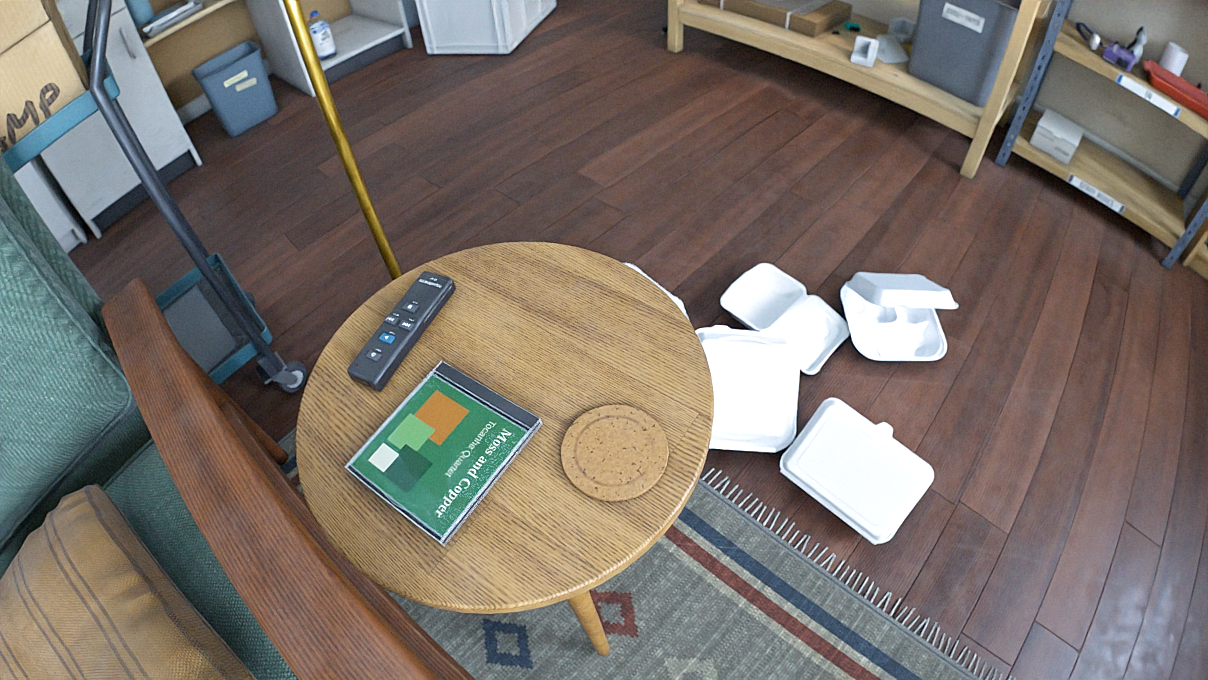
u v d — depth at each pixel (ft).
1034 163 5.510
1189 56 3.811
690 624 2.863
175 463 1.362
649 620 2.885
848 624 2.801
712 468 3.450
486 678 2.693
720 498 3.309
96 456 2.072
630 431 1.665
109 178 5.037
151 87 4.921
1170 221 4.417
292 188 5.458
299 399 3.821
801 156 5.423
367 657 1.043
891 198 5.021
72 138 4.406
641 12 7.923
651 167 5.322
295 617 1.095
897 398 3.697
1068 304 4.182
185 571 1.648
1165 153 4.671
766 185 5.126
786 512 3.253
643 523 1.509
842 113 5.977
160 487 1.833
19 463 1.538
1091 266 4.474
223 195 5.522
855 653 2.698
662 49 7.014
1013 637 2.641
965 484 3.275
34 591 1.116
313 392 1.791
